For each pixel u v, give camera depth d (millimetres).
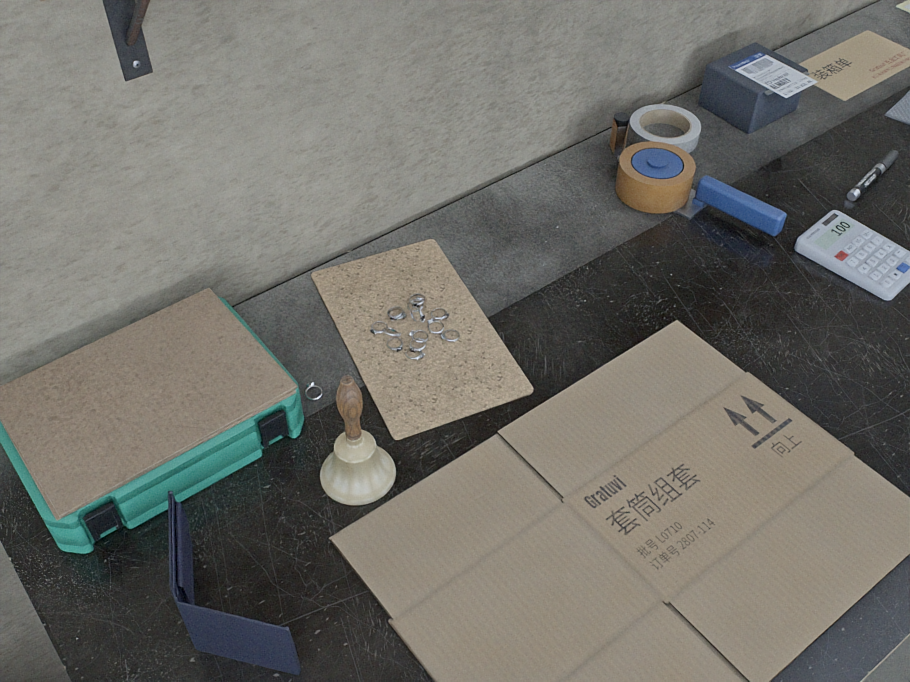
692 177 1328
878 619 920
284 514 998
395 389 1114
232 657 884
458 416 1086
